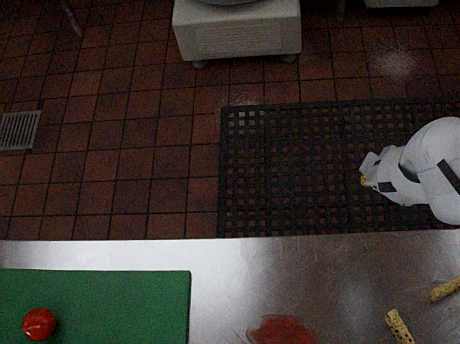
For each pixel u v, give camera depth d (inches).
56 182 86.73
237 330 35.43
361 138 82.51
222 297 36.76
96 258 39.58
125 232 80.25
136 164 86.16
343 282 36.05
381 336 33.78
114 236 80.17
